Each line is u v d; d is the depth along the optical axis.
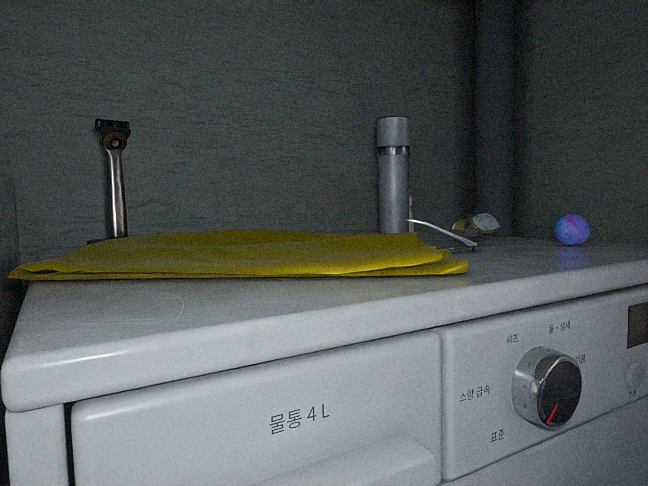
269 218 0.907
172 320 0.223
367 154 1.015
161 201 0.803
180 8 0.800
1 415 0.365
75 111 0.730
